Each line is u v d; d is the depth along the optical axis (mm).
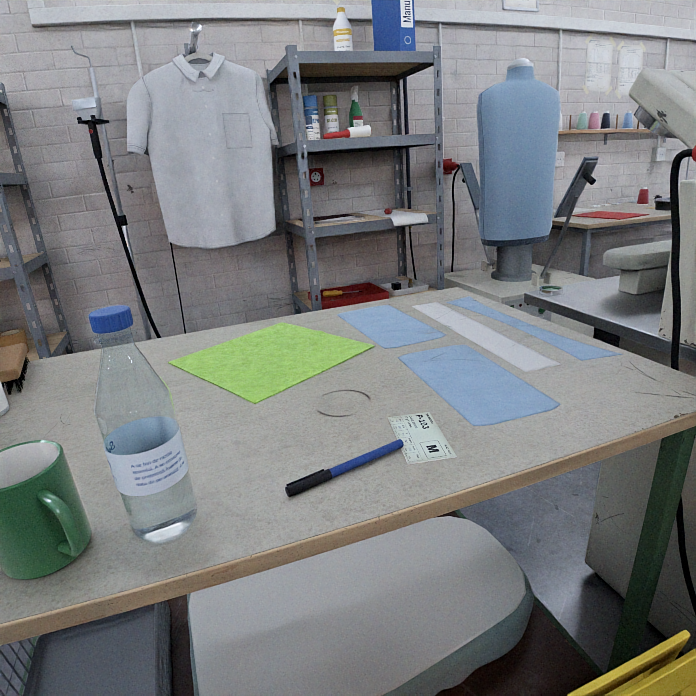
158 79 1785
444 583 984
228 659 853
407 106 2392
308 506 458
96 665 943
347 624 909
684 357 740
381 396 666
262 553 406
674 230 668
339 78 2262
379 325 960
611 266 990
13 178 1785
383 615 923
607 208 2797
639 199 2862
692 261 697
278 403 671
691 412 557
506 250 2234
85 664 945
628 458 1099
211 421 635
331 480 495
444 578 996
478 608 922
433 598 952
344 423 604
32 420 675
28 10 1774
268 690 796
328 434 582
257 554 405
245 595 985
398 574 1014
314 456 539
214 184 1965
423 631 885
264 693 792
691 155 611
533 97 1962
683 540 808
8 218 1656
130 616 1052
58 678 916
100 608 370
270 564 412
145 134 1824
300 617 930
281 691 794
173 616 1057
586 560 1299
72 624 366
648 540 697
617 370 682
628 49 2774
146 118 1811
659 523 672
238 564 401
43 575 387
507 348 794
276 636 893
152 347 943
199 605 966
